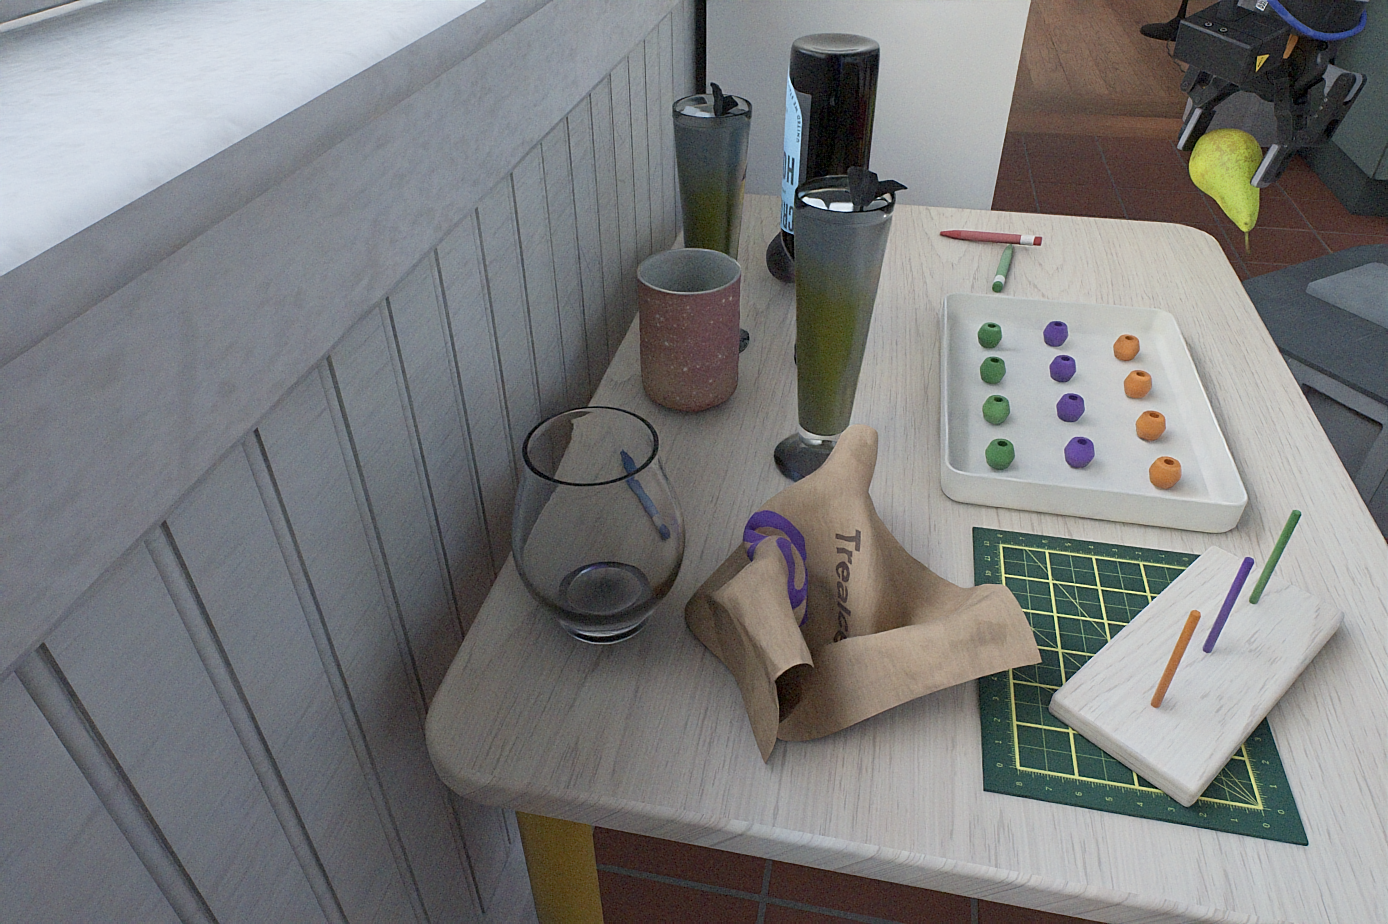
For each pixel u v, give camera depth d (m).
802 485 0.491
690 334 0.609
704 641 0.483
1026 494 0.560
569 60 0.631
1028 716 0.448
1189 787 0.402
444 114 0.465
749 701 0.444
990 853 0.396
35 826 0.287
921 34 0.979
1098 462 0.606
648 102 0.897
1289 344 1.157
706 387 0.635
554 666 0.479
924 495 0.584
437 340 0.517
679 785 0.423
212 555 0.353
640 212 0.917
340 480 0.436
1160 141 2.633
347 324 0.401
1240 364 0.703
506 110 0.538
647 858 0.950
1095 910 0.387
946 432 0.595
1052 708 0.444
